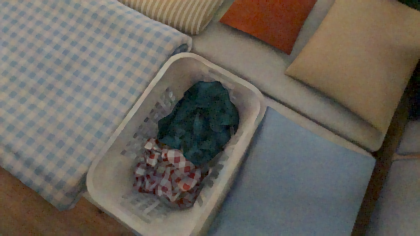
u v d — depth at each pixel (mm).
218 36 1104
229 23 1057
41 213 1333
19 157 780
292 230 737
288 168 795
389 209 770
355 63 919
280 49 1025
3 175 1393
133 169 888
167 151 853
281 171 792
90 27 956
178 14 1010
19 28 955
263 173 798
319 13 1140
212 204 643
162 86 792
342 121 987
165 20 1030
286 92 1024
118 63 897
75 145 794
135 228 624
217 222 791
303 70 953
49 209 1339
